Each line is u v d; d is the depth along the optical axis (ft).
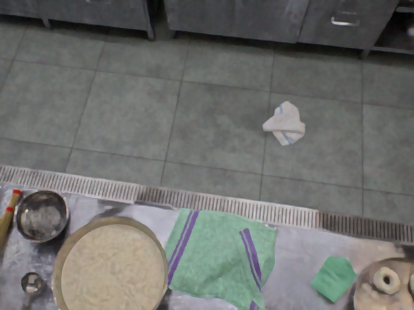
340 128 7.844
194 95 8.205
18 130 7.956
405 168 7.486
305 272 4.044
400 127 7.828
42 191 5.084
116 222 4.062
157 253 3.960
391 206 7.200
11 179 7.540
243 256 3.898
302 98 8.130
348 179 7.420
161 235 4.221
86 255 3.965
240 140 7.779
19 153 7.754
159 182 7.464
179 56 8.603
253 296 3.903
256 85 8.274
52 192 5.084
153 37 8.601
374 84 8.232
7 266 4.897
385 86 8.208
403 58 8.476
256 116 7.984
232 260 3.937
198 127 7.909
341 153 7.631
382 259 4.012
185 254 4.123
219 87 8.271
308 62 8.480
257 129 7.868
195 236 4.196
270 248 3.998
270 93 8.191
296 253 4.121
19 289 4.787
